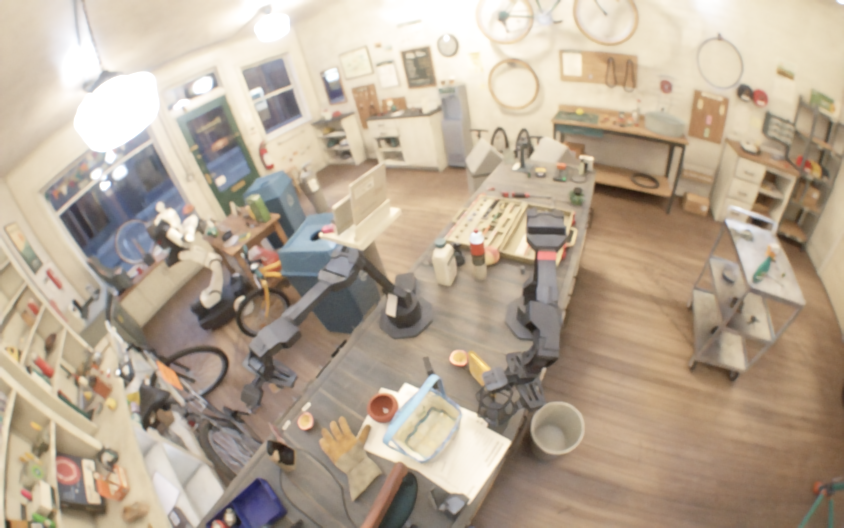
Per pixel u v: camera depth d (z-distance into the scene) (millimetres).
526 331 951
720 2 1057
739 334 1002
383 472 700
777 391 943
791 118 1188
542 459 1305
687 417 1172
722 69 1524
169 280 3180
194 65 2827
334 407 880
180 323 2784
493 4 2483
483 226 1406
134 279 2848
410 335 1039
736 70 1412
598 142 3011
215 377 2113
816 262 1315
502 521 1105
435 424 784
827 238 1128
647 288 1941
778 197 1566
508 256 1229
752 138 1698
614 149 2942
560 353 1762
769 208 1792
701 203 2312
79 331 1640
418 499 629
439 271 1148
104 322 1908
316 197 3780
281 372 665
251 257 2853
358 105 4553
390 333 1062
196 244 3468
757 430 872
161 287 3090
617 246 2354
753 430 889
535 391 583
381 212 1223
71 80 943
